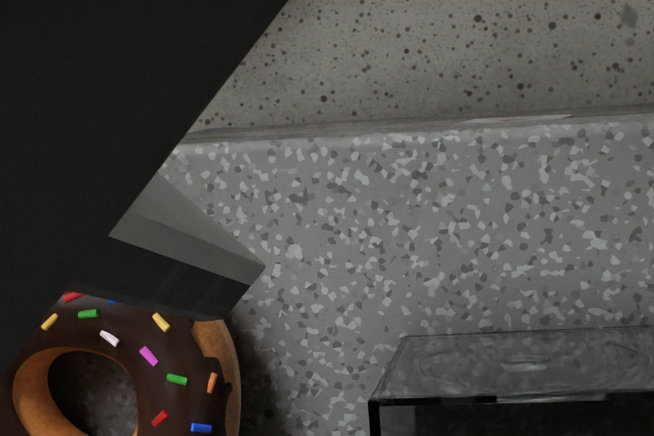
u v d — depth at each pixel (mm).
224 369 377
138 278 122
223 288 142
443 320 381
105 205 85
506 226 370
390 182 377
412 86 1253
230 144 390
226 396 375
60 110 75
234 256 138
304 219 387
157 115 82
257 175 388
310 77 1281
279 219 389
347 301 389
